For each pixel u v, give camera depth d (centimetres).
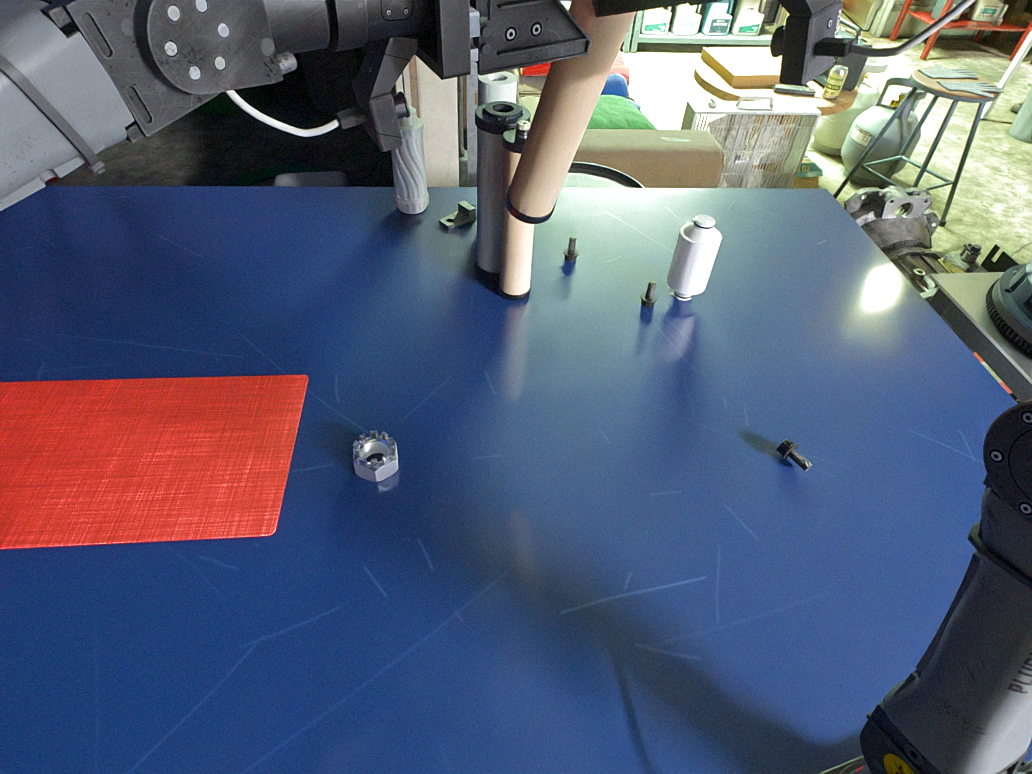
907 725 37.7
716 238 85.0
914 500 68.9
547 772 48.5
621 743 50.2
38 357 77.8
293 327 84.2
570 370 80.9
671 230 106.9
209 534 61.5
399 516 64.1
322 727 50.0
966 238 276.5
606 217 108.9
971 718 33.9
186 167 286.9
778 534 64.9
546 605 58.1
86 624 54.8
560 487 67.7
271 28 32.1
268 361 79.3
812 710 52.7
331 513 64.0
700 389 79.6
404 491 66.3
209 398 74.2
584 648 55.5
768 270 99.7
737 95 258.3
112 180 275.2
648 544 63.3
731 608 58.8
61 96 24.4
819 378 82.2
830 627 58.0
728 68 268.2
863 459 72.7
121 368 77.1
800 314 91.9
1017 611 29.9
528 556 61.6
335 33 34.5
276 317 85.5
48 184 270.1
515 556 61.6
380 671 53.2
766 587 60.5
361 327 84.9
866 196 159.5
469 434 72.4
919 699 36.7
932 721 36.1
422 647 54.8
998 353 89.6
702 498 67.6
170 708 50.4
